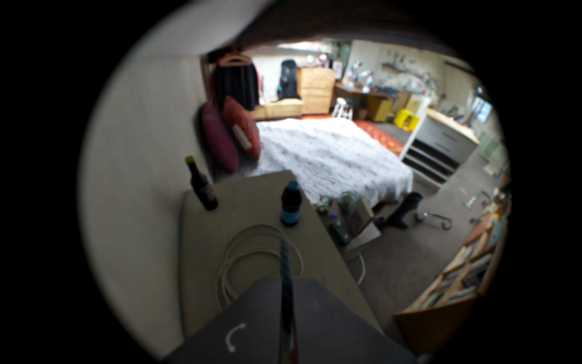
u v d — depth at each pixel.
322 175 1.266
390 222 1.444
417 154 1.990
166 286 0.266
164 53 0.353
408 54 3.094
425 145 1.930
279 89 2.734
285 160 1.347
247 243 0.417
